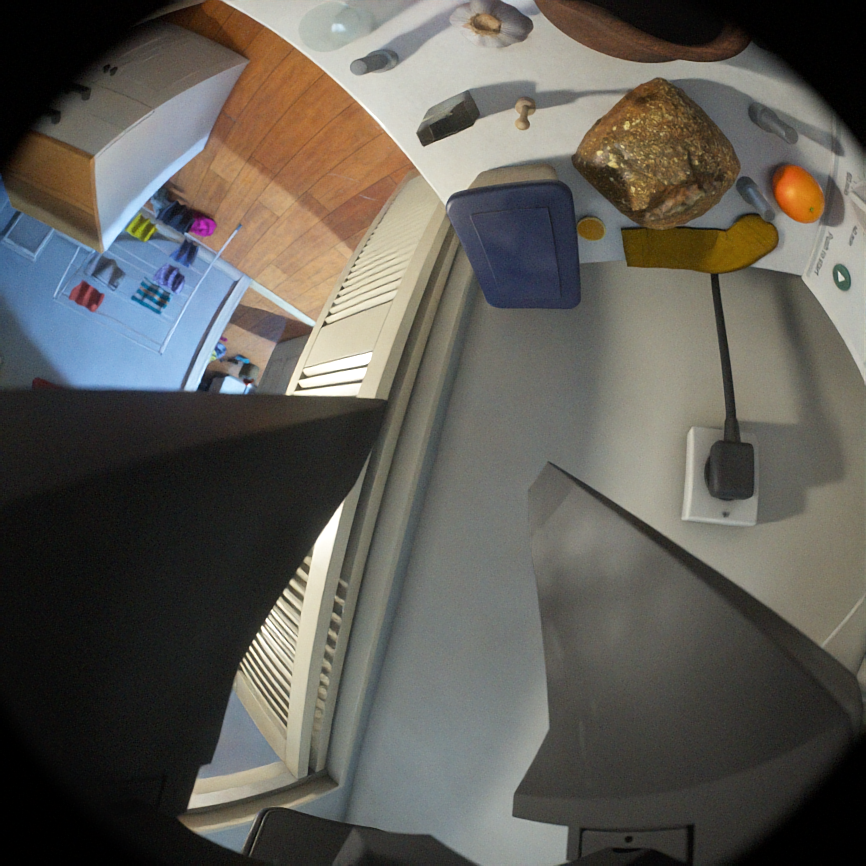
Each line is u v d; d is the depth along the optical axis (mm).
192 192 912
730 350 291
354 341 561
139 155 275
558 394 441
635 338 390
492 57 103
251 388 5208
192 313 1523
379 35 80
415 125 202
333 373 566
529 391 471
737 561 225
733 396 238
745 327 276
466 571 433
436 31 77
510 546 410
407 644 440
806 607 127
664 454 327
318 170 921
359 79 137
